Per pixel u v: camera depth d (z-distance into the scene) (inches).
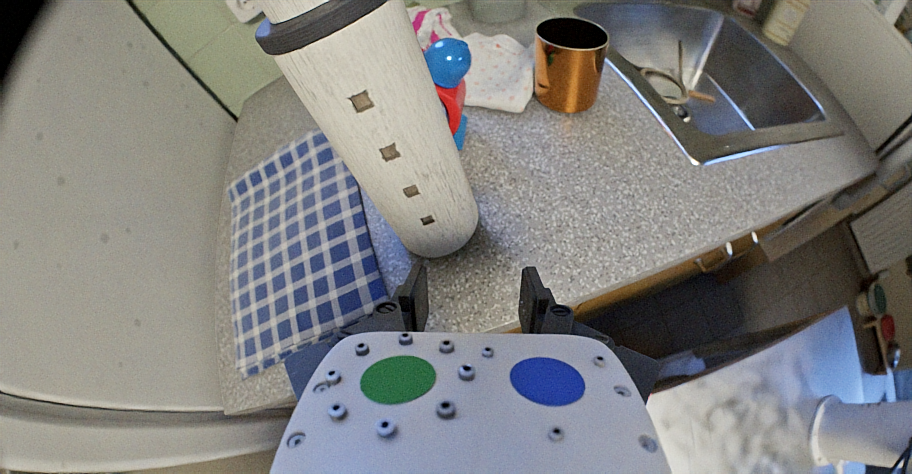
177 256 11.13
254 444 12.82
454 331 10.72
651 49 20.42
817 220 31.64
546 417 2.62
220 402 11.66
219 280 12.71
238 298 11.86
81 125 3.93
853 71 9.27
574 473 2.09
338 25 3.15
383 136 5.62
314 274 11.71
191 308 11.55
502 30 15.40
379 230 12.14
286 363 3.98
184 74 11.13
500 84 12.89
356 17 3.20
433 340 3.79
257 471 31.29
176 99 10.79
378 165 6.37
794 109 14.77
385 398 2.74
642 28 18.21
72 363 3.88
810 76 13.12
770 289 42.72
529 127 12.78
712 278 44.75
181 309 10.81
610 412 2.73
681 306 44.28
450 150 7.58
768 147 11.33
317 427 2.39
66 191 3.84
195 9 8.41
